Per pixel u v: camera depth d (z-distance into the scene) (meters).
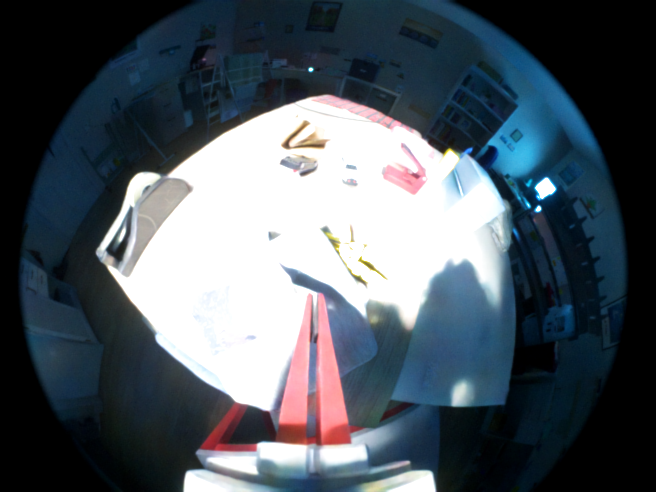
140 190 0.107
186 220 0.166
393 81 1.192
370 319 0.171
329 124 0.315
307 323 0.085
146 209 0.118
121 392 0.397
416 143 0.301
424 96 1.206
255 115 1.627
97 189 0.657
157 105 0.617
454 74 0.652
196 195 0.180
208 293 0.123
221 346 0.121
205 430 0.533
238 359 0.120
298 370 0.061
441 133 1.449
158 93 0.494
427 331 0.201
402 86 1.171
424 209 0.258
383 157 0.295
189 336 0.127
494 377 0.196
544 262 0.788
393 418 0.210
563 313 0.268
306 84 1.584
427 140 1.646
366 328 0.143
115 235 0.730
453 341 0.204
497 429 0.566
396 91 1.273
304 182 0.219
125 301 0.639
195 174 0.192
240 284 0.124
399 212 0.237
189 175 0.190
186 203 0.173
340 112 0.372
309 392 0.133
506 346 0.229
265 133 0.257
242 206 0.187
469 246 0.291
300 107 0.343
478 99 0.703
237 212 0.183
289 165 0.177
